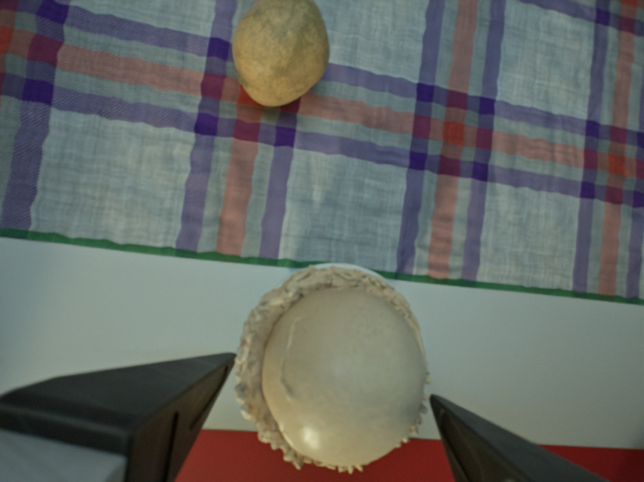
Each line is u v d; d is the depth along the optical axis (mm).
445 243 172
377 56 169
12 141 136
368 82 168
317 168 162
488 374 174
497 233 177
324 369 75
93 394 53
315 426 74
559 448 180
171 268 150
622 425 187
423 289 170
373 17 169
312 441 75
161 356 148
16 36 137
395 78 170
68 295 142
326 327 81
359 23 167
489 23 180
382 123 168
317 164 162
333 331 80
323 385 74
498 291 177
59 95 143
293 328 86
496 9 182
